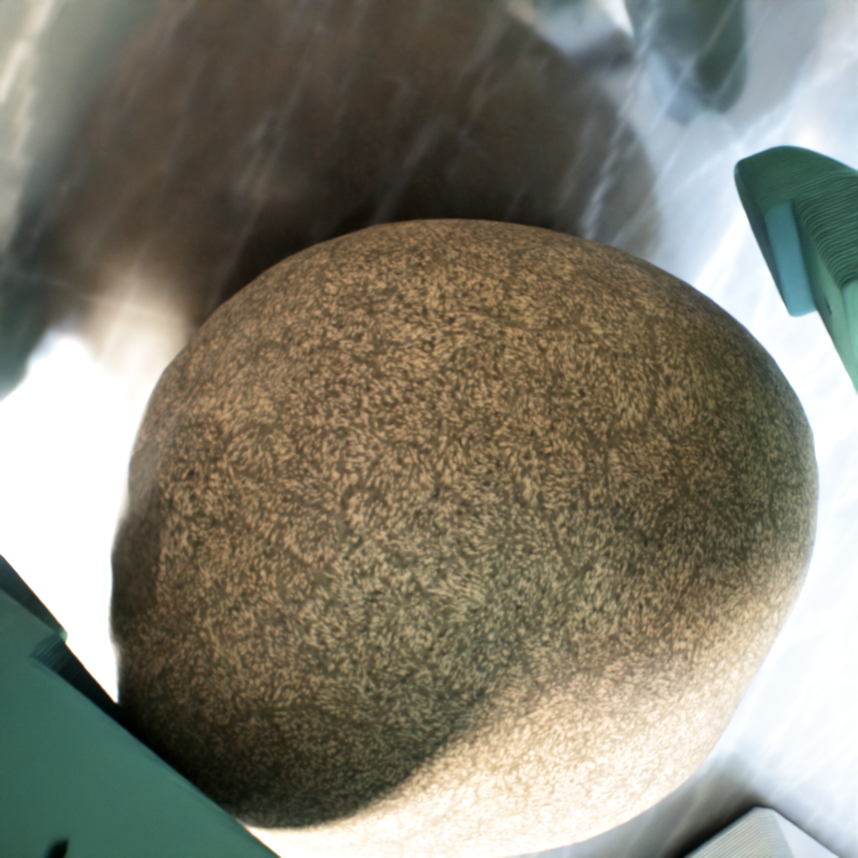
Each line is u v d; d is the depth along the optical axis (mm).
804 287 141
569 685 124
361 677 118
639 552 123
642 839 203
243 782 125
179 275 142
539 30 139
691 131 148
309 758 122
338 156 140
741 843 200
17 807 117
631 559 123
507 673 121
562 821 134
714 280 158
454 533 117
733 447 129
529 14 137
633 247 153
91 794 116
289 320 122
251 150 138
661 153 149
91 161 134
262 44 133
